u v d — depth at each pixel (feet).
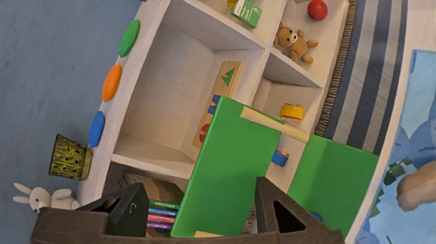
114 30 2.616
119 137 2.537
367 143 2.466
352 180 1.641
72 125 2.569
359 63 2.799
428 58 0.784
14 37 2.037
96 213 0.262
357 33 2.906
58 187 2.570
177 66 3.012
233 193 1.879
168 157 2.564
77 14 2.365
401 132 0.839
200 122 2.933
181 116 3.157
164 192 2.619
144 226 0.392
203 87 3.203
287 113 3.114
